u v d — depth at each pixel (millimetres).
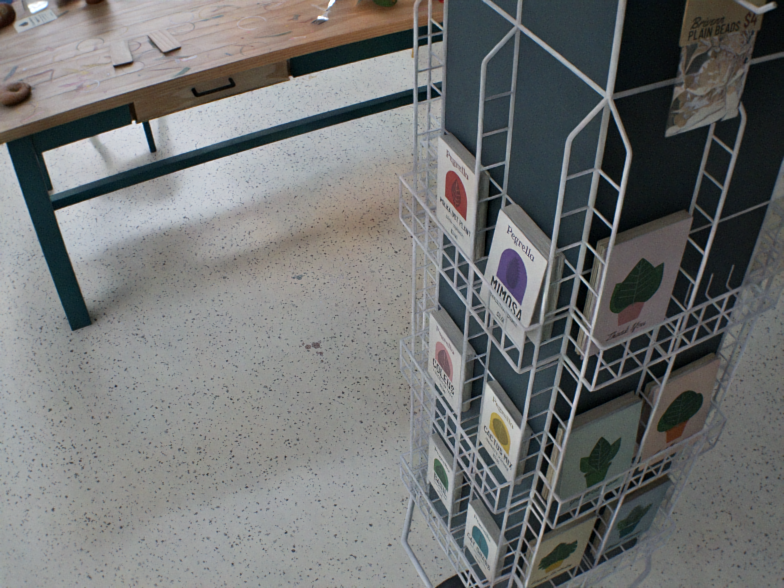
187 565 1995
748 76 707
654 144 711
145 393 2367
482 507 1221
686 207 793
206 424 2291
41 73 2148
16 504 2108
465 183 905
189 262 2733
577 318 813
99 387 2384
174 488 2150
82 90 2072
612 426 974
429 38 902
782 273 2640
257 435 2264
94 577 1966
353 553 2016
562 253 796
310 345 2480
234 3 2368
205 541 2042
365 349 2465
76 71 2142
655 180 745
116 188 2732
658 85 662
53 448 2236
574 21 655
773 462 2141
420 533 2051
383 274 2674
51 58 2203
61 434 2269
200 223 2864
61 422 2297
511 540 1122
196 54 2167
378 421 2289
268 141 2877
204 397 2355
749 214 854
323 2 2349
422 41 2411
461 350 1073
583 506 1154
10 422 2296
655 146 714
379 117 3269
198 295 2630
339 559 2006
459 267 1037
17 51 2249
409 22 2277
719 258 883
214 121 3285
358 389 2366
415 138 941
